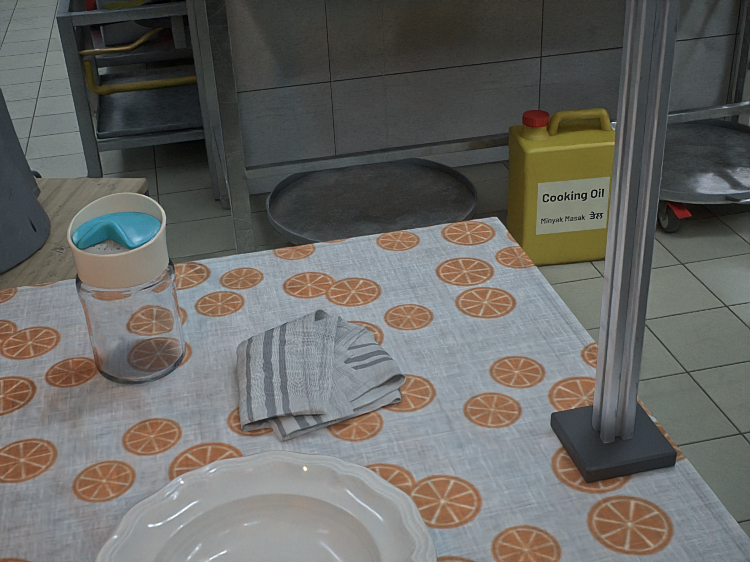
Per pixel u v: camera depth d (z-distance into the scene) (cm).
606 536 56.7
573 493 59.9
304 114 269.7
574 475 61.3
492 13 267.7
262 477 58.1
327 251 88.3
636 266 56.5
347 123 273.7
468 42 270.2
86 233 67.2
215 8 181.0
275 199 249.5
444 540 57.1
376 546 53.3
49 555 57.5
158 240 67.8
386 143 279.2
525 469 62.0
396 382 69.1
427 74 272.0
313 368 69.6
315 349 71.9
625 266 55.7
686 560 54.9
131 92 314.9
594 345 73.5
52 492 62.2
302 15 256.6
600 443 62.0
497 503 59.5
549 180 224.7
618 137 53.4
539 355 72.8
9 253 108.3
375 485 56.2
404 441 64.9
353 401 67.9
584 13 273.6
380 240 89.7
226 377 72.2
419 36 266.3
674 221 243.5
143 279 67.8
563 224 230.7
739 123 273.7
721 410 186.0
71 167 302.5
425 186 252.1
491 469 62.2
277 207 245.4
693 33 283.9
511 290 81.0
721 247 240.1
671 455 61.0
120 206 71.3
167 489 56.7
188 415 68.4
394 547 52.9
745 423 182.1
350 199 247.5
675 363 199.4
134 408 69.4
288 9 255.1
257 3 252.6
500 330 75.9
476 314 78.0
